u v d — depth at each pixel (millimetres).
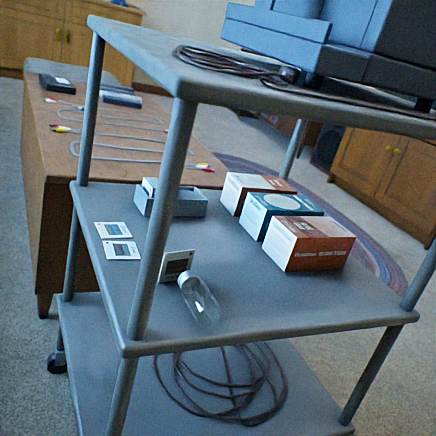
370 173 2654
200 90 362
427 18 504
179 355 865
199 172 1202
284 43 527
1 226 1531
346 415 807
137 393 767
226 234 787
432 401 1267
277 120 3611
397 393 1259
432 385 1332
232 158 2969
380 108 478
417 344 1509
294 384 882
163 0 3926
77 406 716
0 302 1194
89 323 894
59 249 1070
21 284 1282
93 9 3375
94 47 713
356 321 638
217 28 4241
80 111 1440
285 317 601
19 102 2924
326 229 747
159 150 1278
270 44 554
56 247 1064
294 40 509
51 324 1165
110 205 777
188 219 804
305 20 492
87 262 1120
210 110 4300
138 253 652
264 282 670
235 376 861
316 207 835
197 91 361
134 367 510
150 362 839
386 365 1361
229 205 884
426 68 543
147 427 712
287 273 713
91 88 741
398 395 1254
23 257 1402
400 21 491
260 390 844
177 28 4093
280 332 575
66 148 1113
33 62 2123
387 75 521
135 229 720
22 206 1694
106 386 765
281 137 3991
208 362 877
